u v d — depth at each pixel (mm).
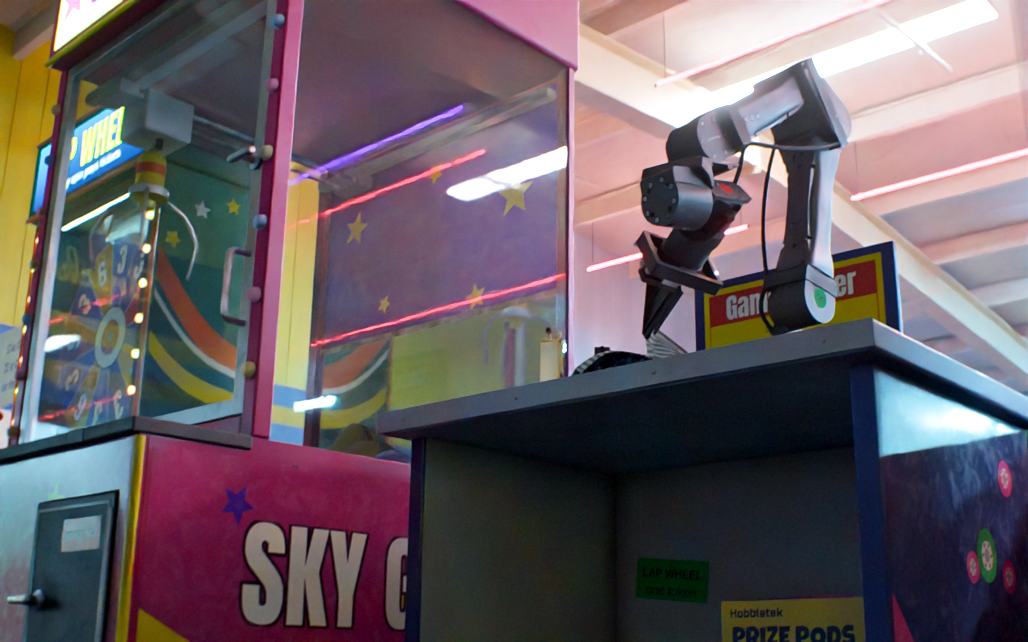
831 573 1509
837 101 1511
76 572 1369
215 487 1404
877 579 1033
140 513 1321
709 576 1635
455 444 1530
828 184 1487
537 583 1608
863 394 1080
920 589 1080
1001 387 1293
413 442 1501
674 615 1662
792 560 1551
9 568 1508
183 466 1375
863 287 1598
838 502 1523
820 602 1157
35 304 2014
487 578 1534
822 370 1122
